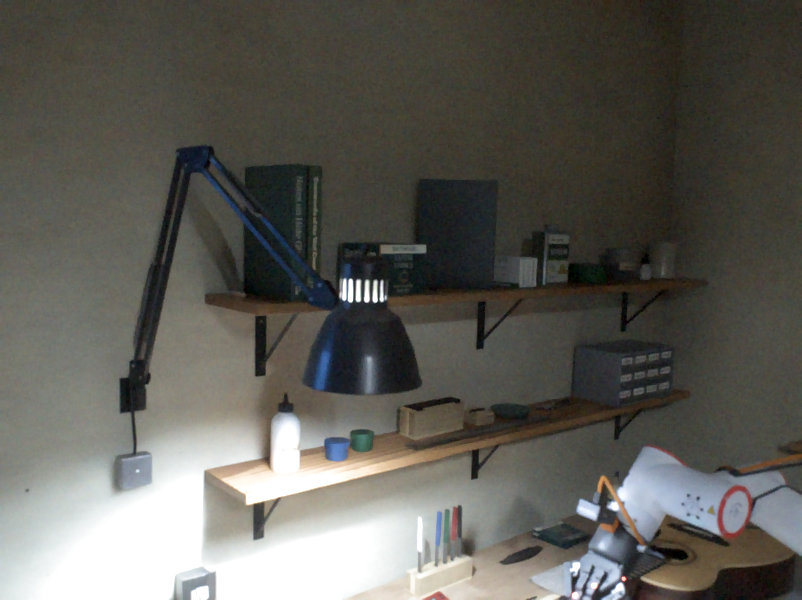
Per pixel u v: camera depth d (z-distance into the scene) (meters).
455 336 1.872
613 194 2.235
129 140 1.312
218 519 1.498
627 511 1.184
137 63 1.308
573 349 2.185
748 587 1.718
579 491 2.275
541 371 2.102
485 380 1.958
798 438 2.171
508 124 1.917
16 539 1.259
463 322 1.885
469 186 1.669
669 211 2.439
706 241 2.355
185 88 1.367
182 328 1.410
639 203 2.326
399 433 1.738
